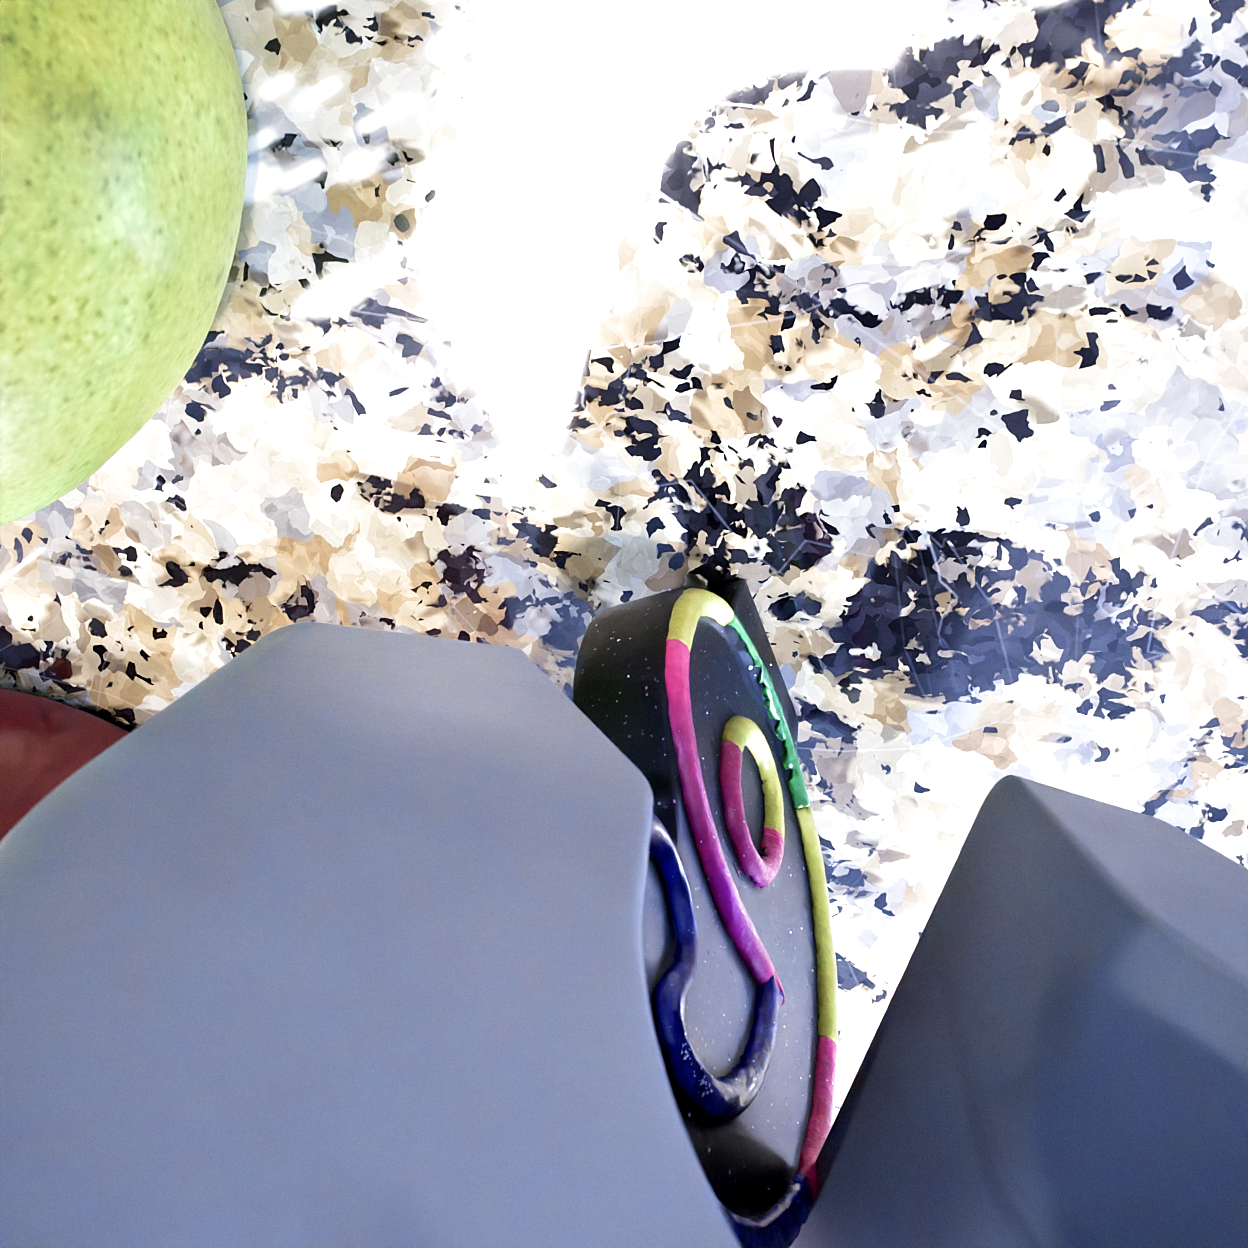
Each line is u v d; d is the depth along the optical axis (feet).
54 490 0.383
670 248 0.469
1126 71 0.425
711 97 0.448
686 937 0.347
